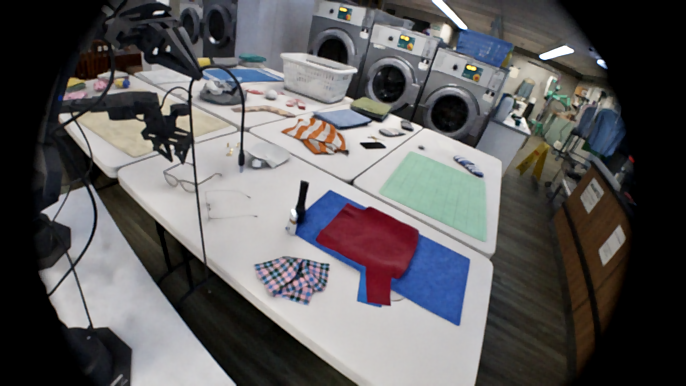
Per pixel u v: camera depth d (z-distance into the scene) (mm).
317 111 1664
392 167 1305
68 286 580
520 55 8565
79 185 1872
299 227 805
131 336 543
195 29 4168
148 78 1645
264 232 762
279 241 747
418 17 7961
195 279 1509
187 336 581
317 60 2151
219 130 1231
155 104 593
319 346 539
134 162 902
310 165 1143
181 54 334
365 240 799
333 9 2924
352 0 7789
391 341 574
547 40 4926
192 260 1609
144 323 576
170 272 1420
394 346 566
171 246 1653
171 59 344
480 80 2466
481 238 967
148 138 694
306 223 827
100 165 875
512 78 9016
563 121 6633
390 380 504
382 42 2808
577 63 5897
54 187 291
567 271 2137
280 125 1432
